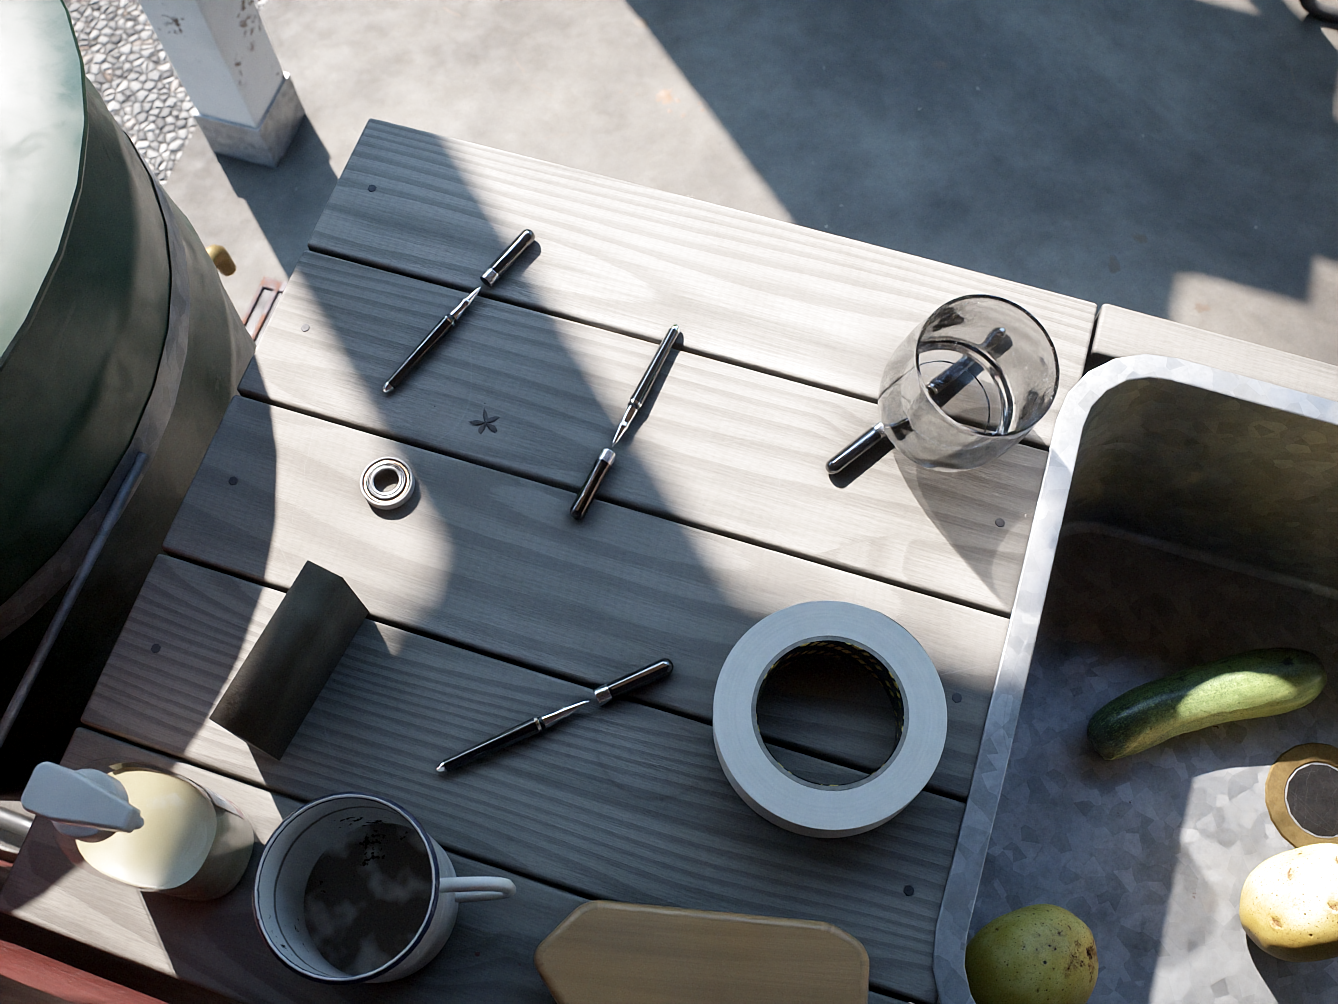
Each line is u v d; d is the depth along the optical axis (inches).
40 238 26.38
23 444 28.08
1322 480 32.77
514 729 28.16
